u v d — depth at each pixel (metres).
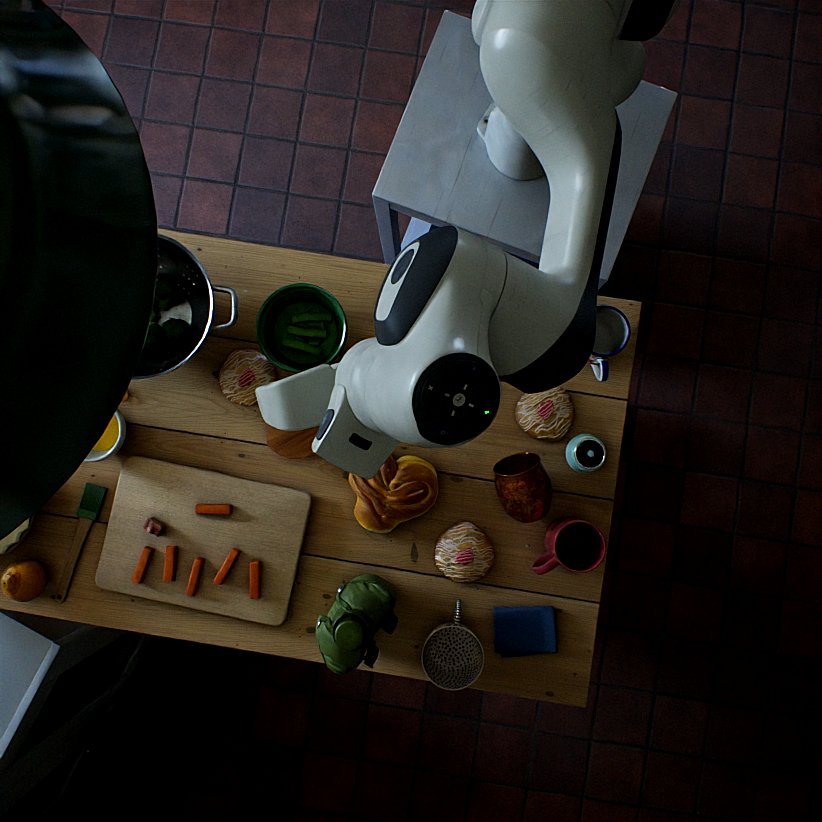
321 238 2.233
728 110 2.236
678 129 2.235
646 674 2.125
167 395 1.299
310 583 1.272
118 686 2.064
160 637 2.160
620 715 2.119
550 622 1.245
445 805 2.111
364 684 2.139
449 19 1.410
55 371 0.335
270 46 2.278
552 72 0.599
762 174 2.220
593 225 0.632
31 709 1.425
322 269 1.310
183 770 2.132
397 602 1.267
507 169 1.369
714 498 2.156
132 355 0.365
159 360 1.263
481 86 1.400
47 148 0.326
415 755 2.122
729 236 2.209
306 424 0.708
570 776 2.110
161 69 2.280
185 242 1.318
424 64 1.405
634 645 2.131
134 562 1.258
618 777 2.107
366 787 2.119
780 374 2.177
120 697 2.150
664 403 2.178
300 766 2.126
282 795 2.122
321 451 0.665
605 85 0.620
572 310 0.608
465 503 1.276
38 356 0.326
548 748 2.116
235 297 1.190
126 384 0.365
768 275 2.198
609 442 1.278
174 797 2.127
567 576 1.264
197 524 1.261
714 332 2.190
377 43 2.272
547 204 1.381
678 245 2.210
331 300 1.235
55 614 1.277
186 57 2.281
